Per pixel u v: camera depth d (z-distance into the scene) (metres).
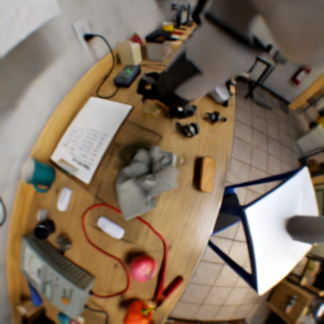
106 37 0.353
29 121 0.246
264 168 1.205
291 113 1.476
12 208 0.224
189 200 0.301
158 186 0.261
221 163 0.326
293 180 0.292
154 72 0.409
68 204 0.304
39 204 0.302
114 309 0.202
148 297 0.221
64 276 0.178
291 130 1.362
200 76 0.108
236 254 0.948
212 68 0.090
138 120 0.374
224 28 0.051
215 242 1.012
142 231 0.282
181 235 0.276
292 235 0.224
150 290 0.229
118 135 0.361
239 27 0.052
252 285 0.230
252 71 1.415
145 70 0.455
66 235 0.276
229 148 0.338
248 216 0.275
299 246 0.216
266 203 0.280
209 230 0.276
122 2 0.270
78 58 0.306
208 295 0.815
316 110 1.552
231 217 0.793
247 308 0.662
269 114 1.446
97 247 0.265
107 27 0.319
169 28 0.609
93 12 0.217
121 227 0.286
